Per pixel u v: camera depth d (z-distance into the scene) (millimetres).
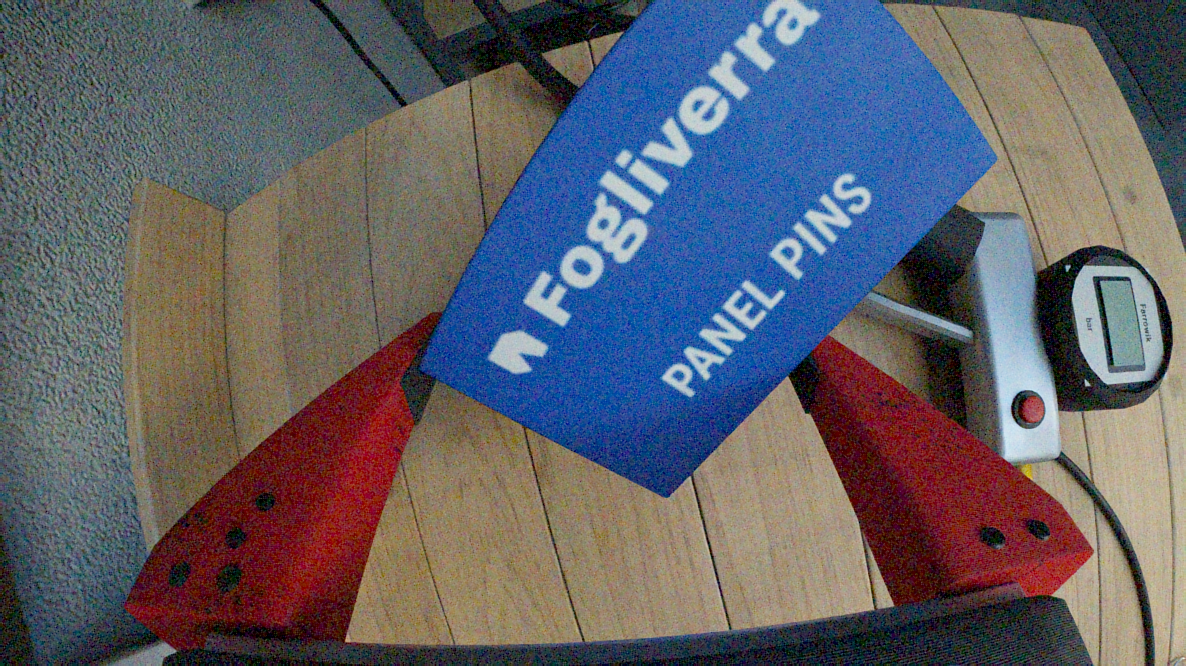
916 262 183
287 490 62
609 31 810
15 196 74
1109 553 213
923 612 64
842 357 112
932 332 182
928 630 54
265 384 208
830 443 103
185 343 174
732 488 211
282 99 281
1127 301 150
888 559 81
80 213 113
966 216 166
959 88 200
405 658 51
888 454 85
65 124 91
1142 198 202
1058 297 155
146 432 145
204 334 188
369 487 75
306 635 51
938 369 208
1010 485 81
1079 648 54
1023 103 200
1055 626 56
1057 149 201
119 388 151
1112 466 211
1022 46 197
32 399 96
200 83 182
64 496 111
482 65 902
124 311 136
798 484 211
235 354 207
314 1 232
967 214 166
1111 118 199
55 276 104
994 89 200
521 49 174
